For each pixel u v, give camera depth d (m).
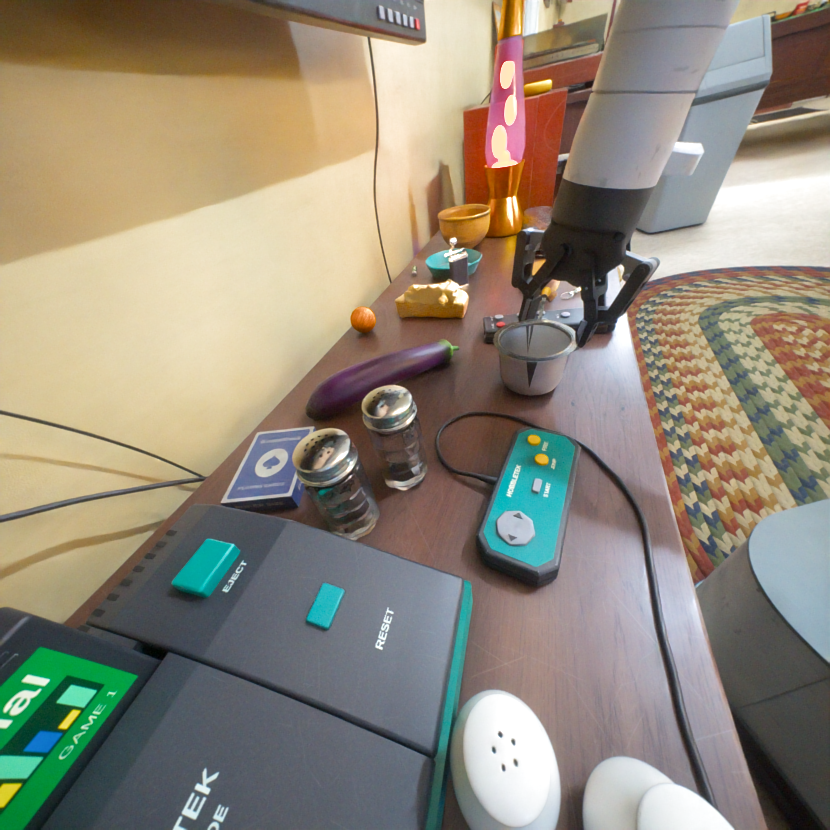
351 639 0.184
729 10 0.223
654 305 1.580
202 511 0.244
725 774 0.175
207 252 0.415
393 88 0.798
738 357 1.236
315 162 0.576
